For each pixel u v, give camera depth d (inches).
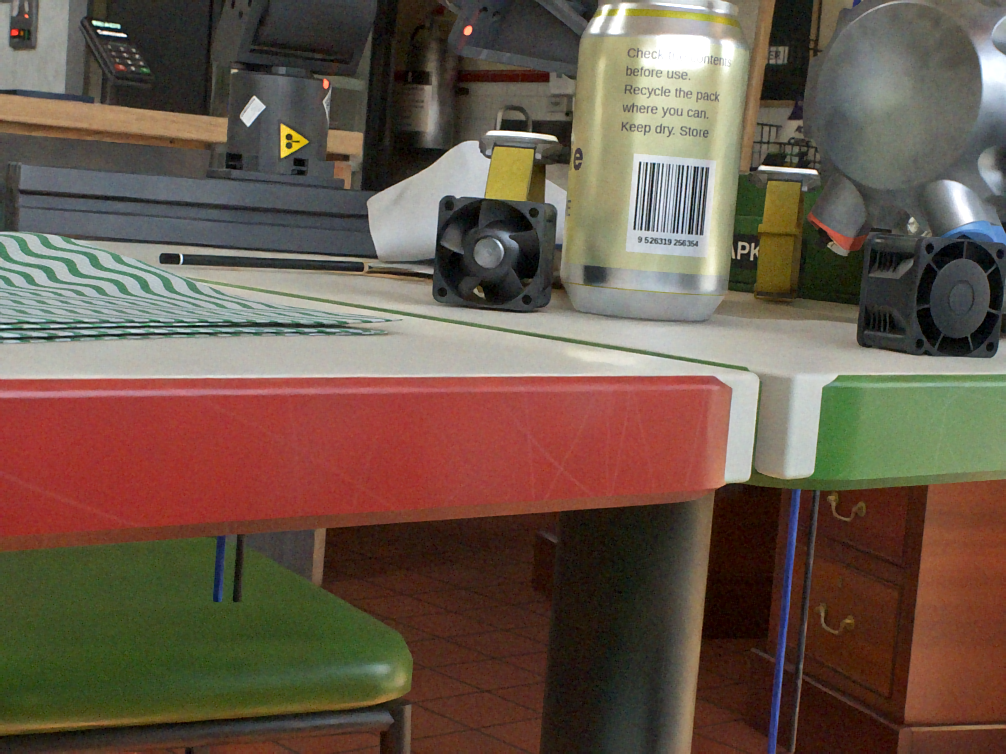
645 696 34.05
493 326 23.16
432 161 244.95
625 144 26.40
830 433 19.78
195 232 41.10
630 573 33.76
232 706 46.28
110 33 128.14
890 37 27.55
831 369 20.25
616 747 34.09
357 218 42.68
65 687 44.14
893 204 27.73
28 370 13.82
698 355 20.74
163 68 218.75
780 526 110.20
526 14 33.88
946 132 26.92
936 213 27.09
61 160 60.55
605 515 33.81
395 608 135.43
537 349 19.75
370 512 15.58
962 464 21.34
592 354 19.67
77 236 40.22
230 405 14.49
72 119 118.83
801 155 178.93
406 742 49.41
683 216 26.45
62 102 118.25
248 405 14.60
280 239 41.81
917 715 97.17
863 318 24.49
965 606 97.40
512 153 28.88
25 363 14.29
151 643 46.17
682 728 34.70
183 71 215.25
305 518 15.16
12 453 13.29
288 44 41.61
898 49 27.45
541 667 121.59
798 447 19.56
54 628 46.47
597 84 26.67
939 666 97.28
